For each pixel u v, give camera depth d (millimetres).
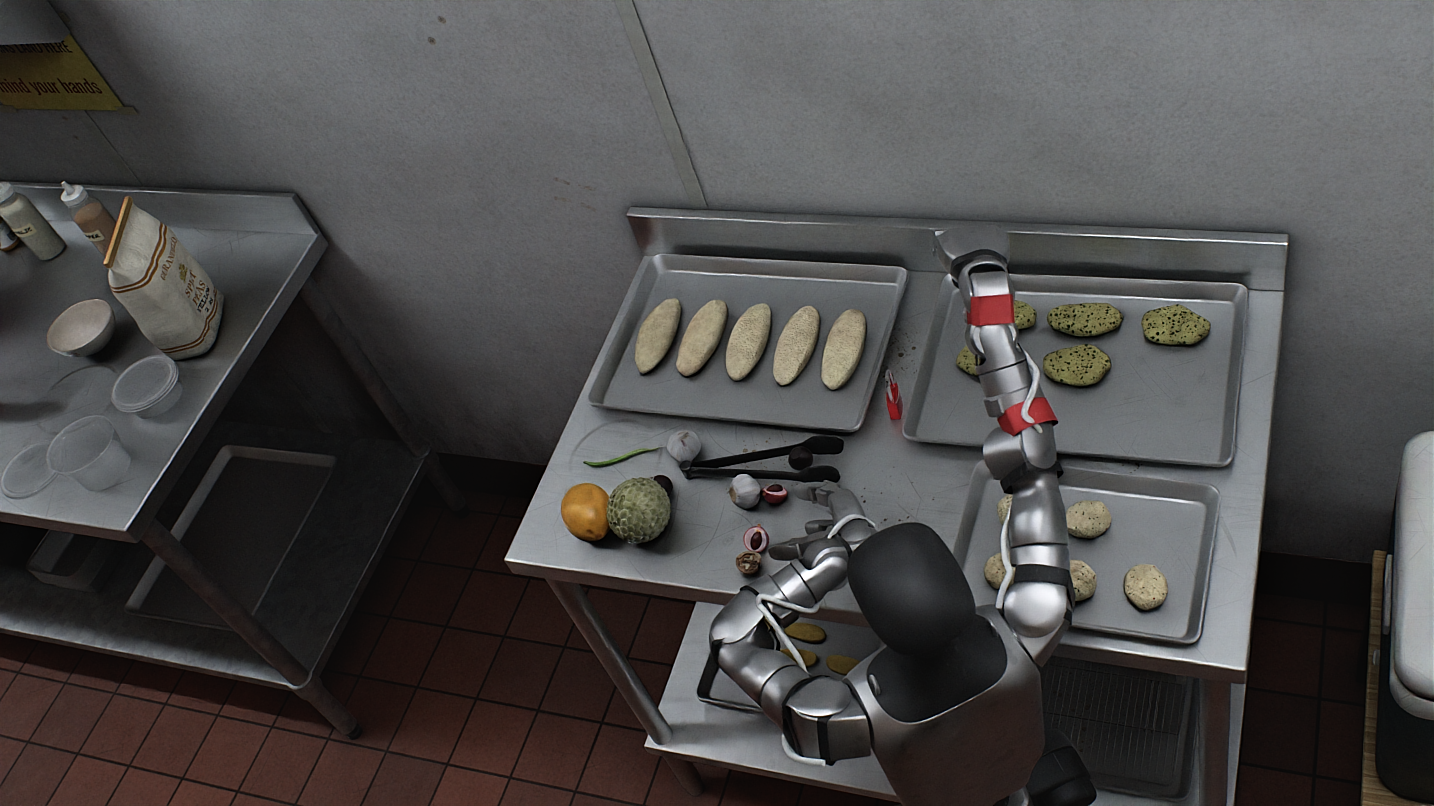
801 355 2167
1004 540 1623
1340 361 2170
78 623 3086
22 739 3238
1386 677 1943
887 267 2242
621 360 2285
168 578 3106
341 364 3099
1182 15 1766
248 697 3160
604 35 2086
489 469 3278
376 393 2987
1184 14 1764
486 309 2757
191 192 2710
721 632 1698
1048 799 1870
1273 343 1999
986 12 1851
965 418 2044
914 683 1519
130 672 3288
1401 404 2205
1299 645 2649
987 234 1699
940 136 2047
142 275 2400
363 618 3225
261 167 2604
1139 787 2307
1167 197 2011
